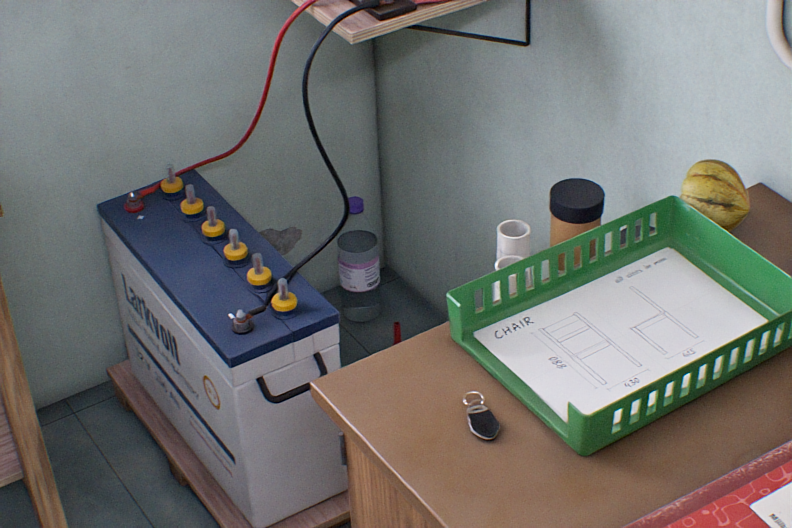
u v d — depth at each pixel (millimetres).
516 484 1461
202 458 2471
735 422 1519
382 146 2843
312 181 2802
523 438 1516
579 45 2142
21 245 2496
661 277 1721
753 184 1909
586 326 1653
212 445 2380
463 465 1487
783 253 1760
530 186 2417
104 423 2667
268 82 2129
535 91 2295
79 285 2613
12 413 2131
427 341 1651
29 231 2491
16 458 2281
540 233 2445
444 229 2745
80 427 2660
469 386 1586
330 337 2215
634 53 2032
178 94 2524
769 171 1869
